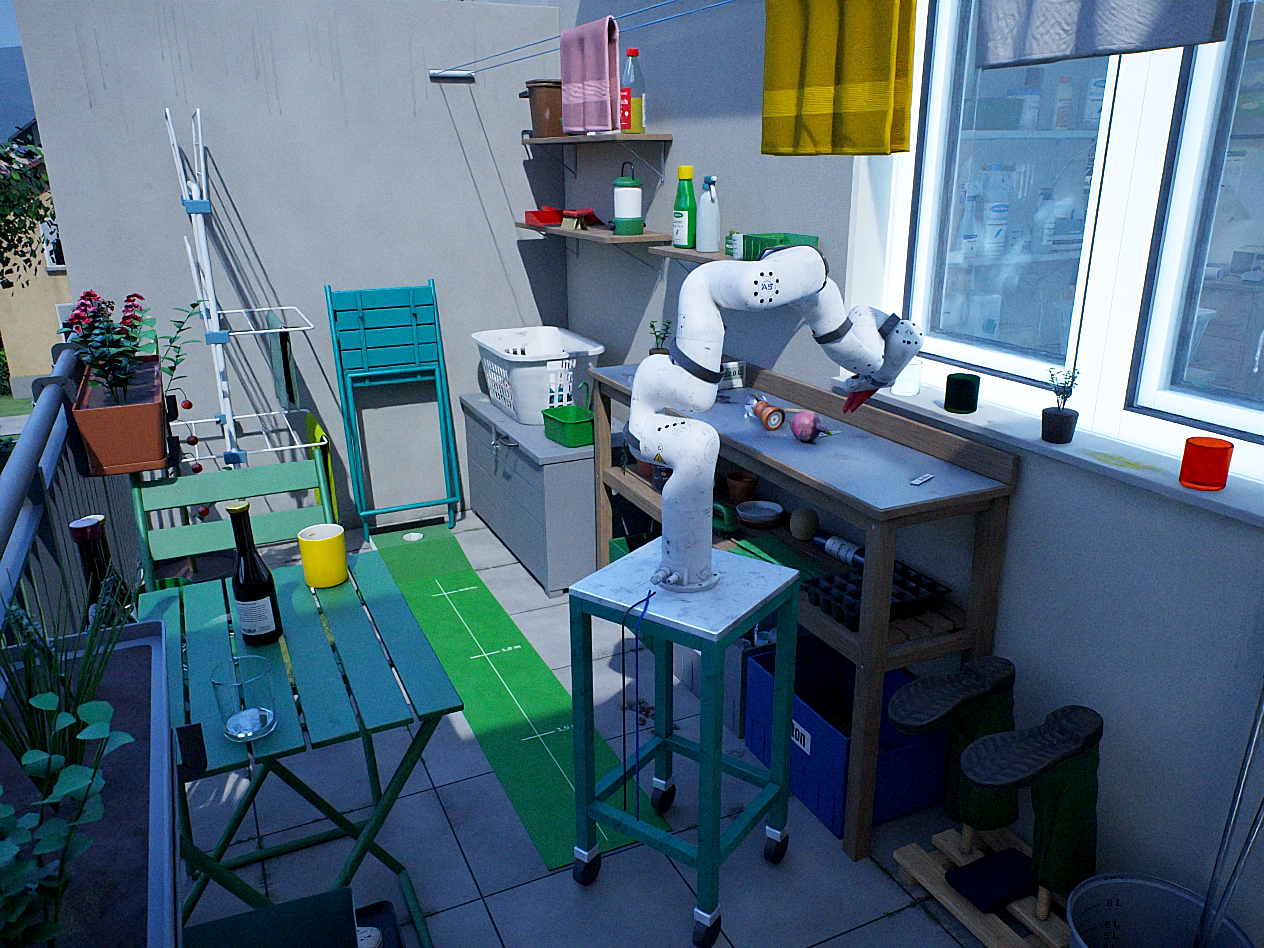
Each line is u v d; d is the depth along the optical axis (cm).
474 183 374.4
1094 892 166.7
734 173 273.3
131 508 350.1
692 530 174.1
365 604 166.1
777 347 266.0
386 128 354.9
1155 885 166.4
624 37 323.3
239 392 359.3
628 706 265.1
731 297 164.9
